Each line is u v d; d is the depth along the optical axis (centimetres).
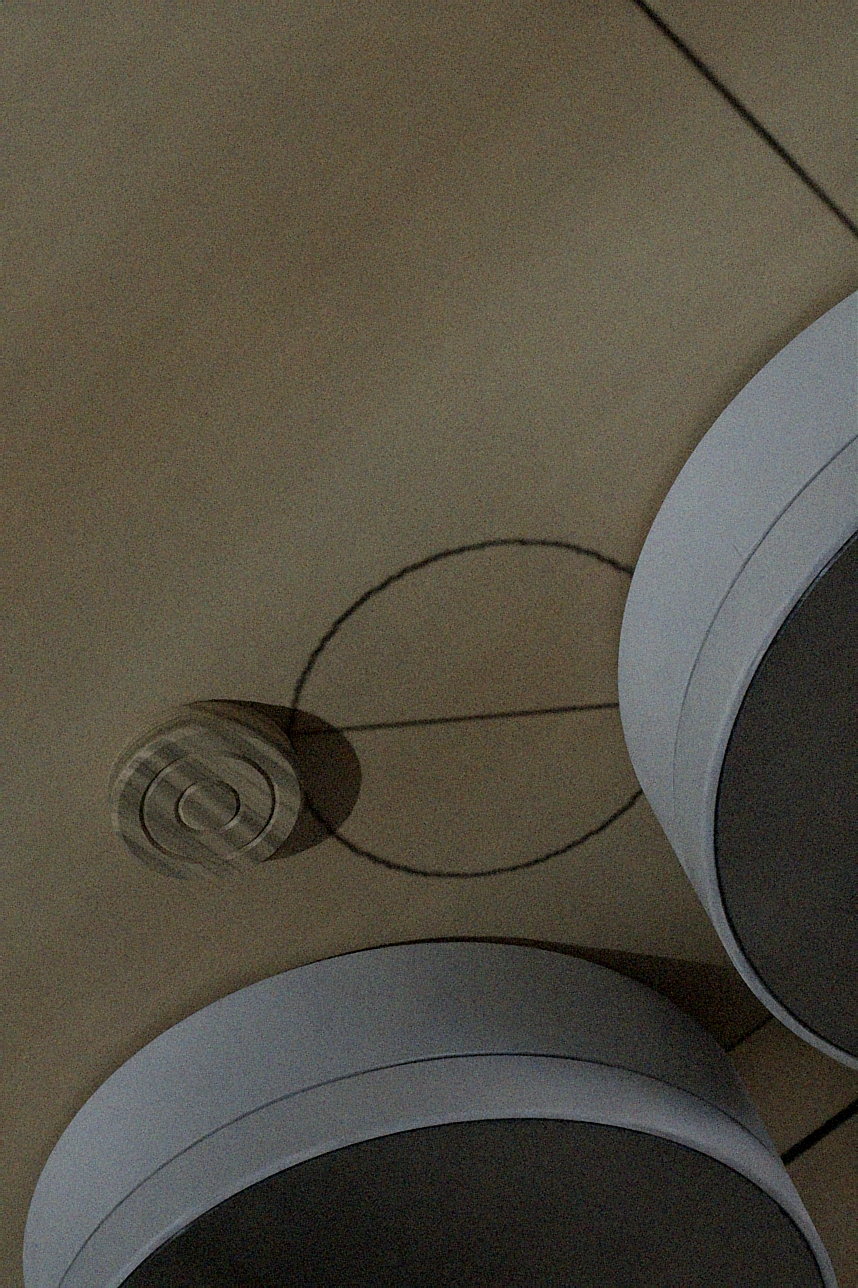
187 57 30.2
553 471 34.2
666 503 34.3
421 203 31.7
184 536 34.2
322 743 36.5
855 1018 35.1
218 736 35.3
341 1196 36.1
